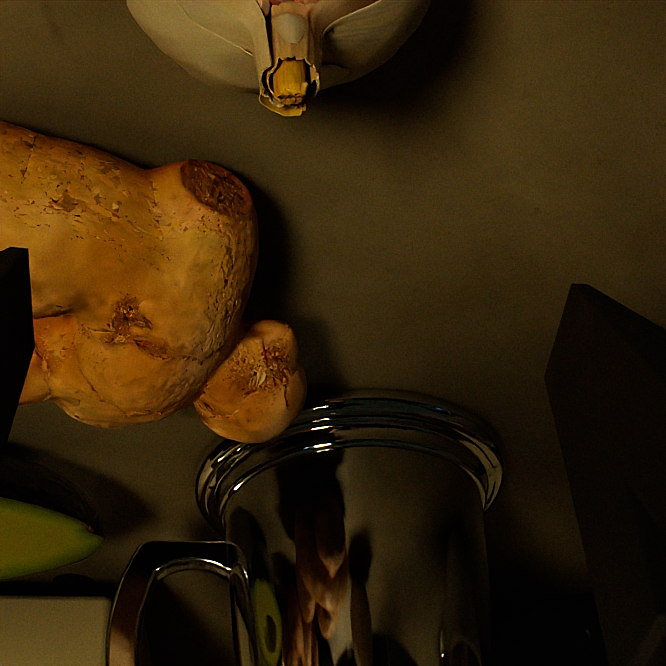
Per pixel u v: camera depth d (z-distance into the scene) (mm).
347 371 317
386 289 289
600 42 227
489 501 369
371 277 285
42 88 227
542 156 254
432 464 326
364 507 309
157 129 240
